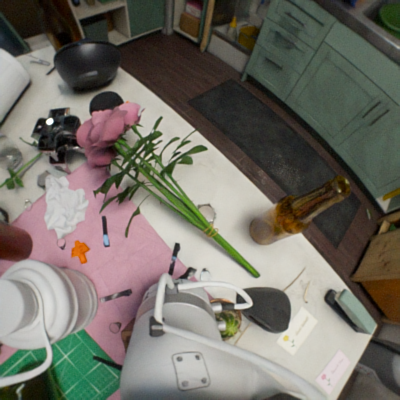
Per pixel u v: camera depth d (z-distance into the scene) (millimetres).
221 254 398
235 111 1624
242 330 363
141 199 405
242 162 1496
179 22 1749
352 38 905
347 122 1298
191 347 119
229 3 1442
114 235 378
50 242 353
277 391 115
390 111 995
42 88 448
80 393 281
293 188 1498
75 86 412
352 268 1401
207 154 454
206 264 389
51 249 350
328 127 1460
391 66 871
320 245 1409
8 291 158
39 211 365
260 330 367
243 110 1641
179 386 95
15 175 342
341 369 359
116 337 327
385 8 957
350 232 1484
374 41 856
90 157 304
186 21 1633
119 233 380
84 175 400
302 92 1417
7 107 391
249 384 123
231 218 421
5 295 157
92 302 302
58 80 463
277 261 410
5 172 372
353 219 1524
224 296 377
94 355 307
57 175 391
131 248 376
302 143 1642
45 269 216
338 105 1263
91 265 356
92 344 313
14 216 351
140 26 1583
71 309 220
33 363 282
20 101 428
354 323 383
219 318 266
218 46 1710
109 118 244
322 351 368
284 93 1539
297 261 417
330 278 417
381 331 1278
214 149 460
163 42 1806
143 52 1719
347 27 891
